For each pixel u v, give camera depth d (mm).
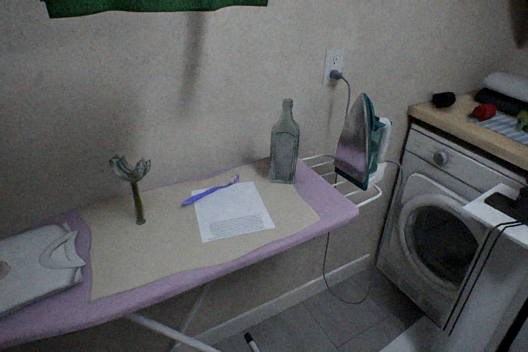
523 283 1163
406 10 1163
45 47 701
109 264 685
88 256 699
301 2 951
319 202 883
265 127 1081
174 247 731
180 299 1234
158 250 723
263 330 1504
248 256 721
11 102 714
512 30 1546
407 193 1486
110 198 864
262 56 964
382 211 1671
